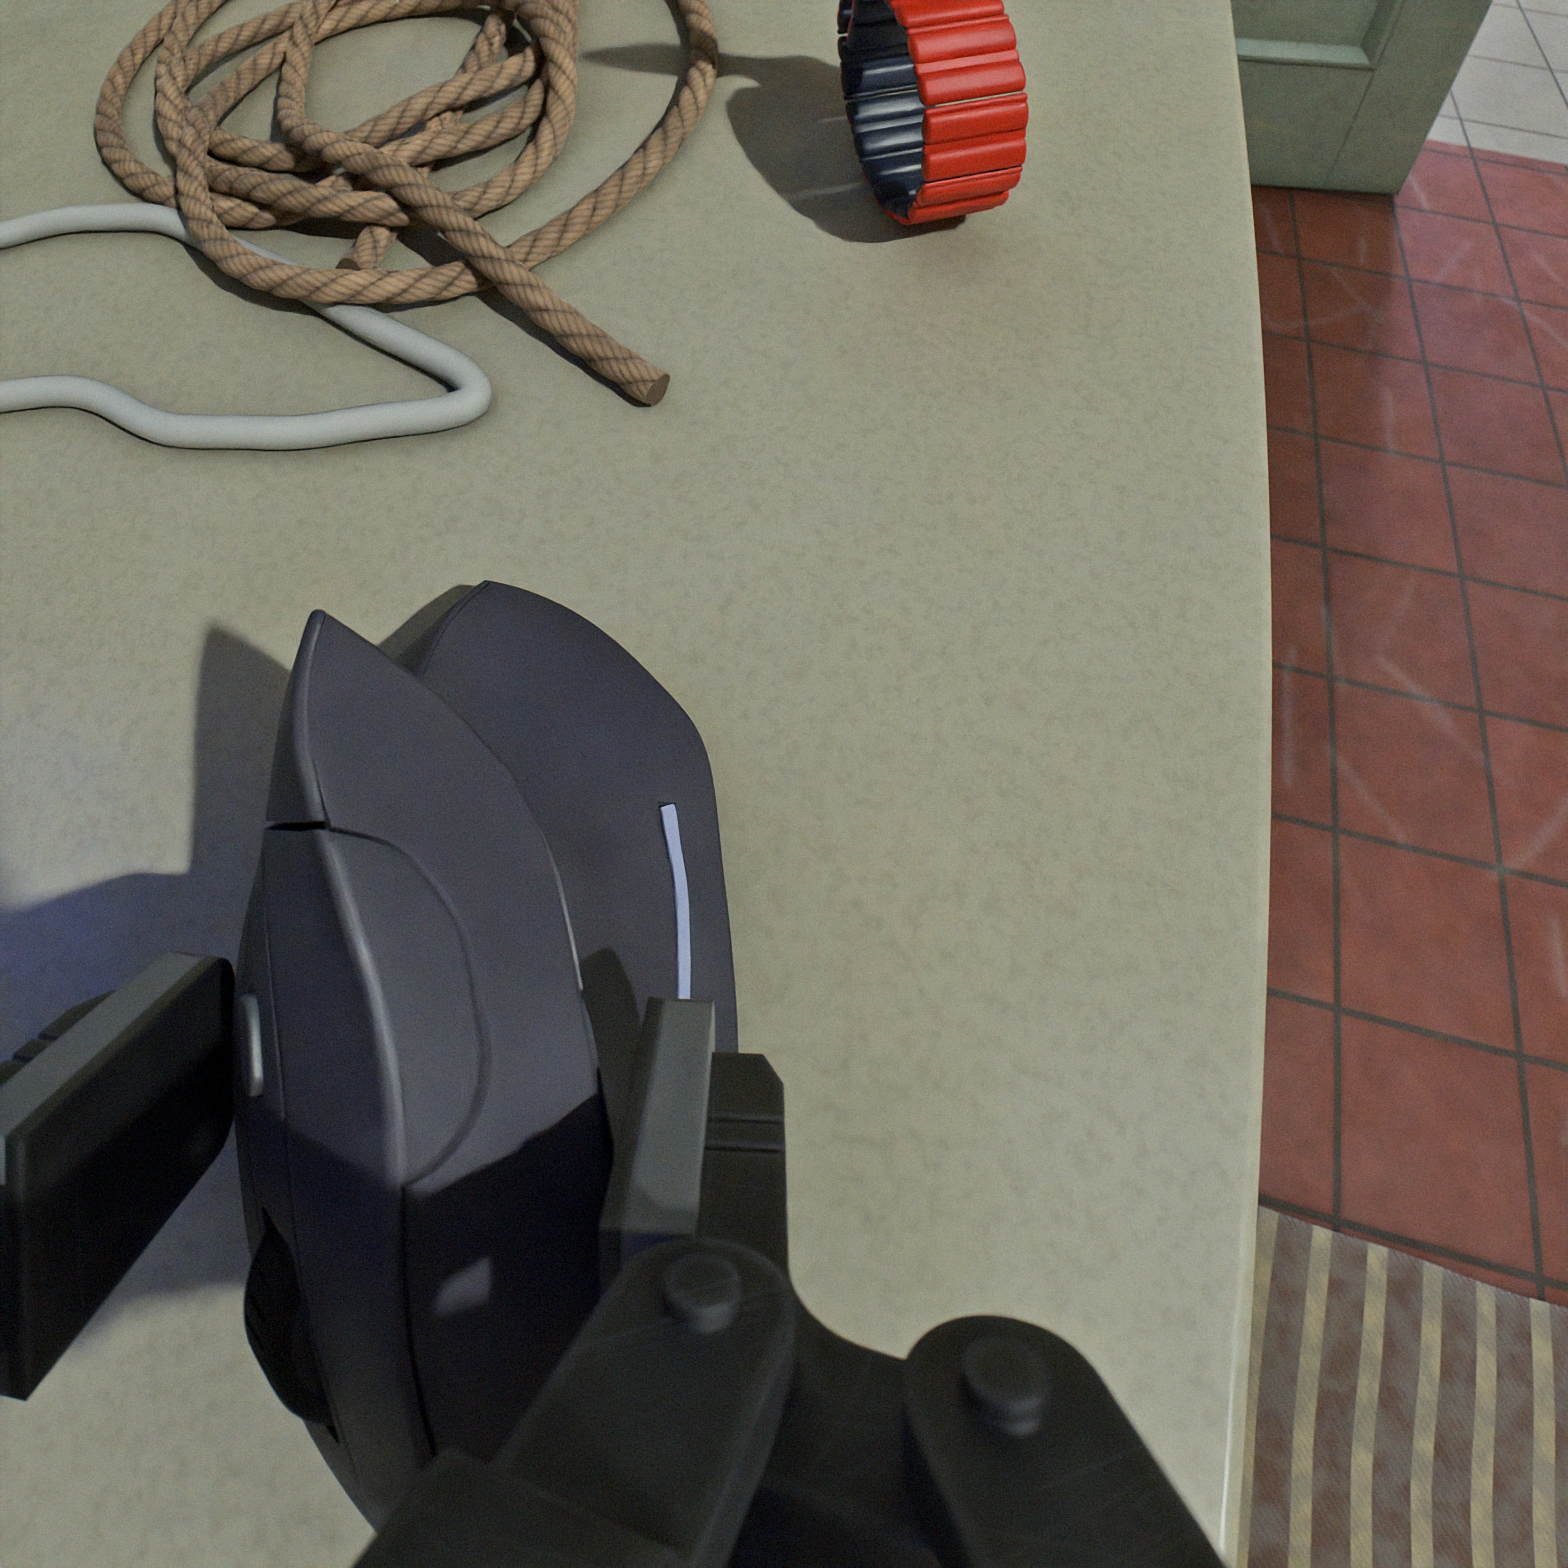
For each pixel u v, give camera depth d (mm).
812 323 217
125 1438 95
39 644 175
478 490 194
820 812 146
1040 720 152
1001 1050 120
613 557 182
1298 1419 534
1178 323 206
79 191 271
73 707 166
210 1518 90
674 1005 95
